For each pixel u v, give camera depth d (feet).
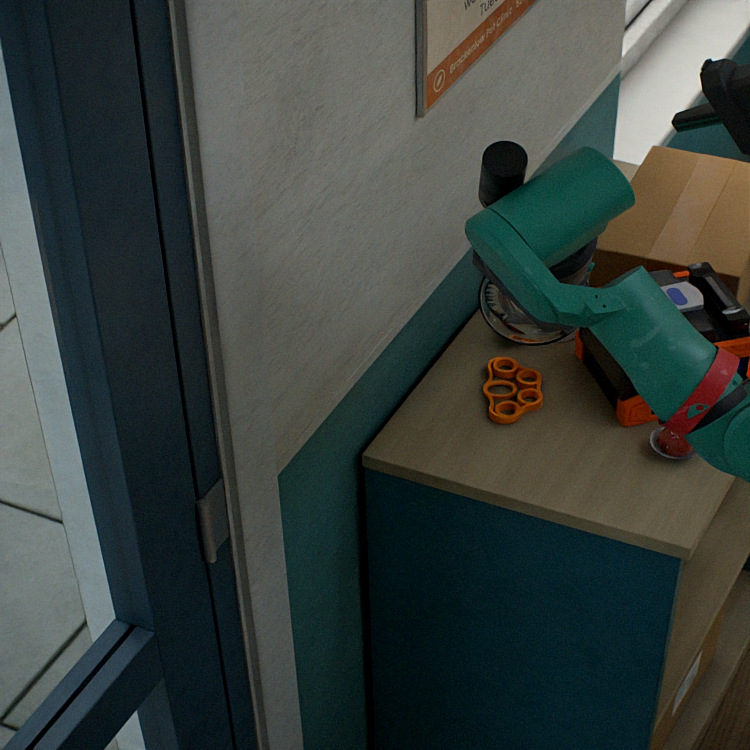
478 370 6.871
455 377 6.840
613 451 6.506
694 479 6.385
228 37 4.539
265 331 5.498
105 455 4.951
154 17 4.284
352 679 7.459
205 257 4.929
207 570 5.731
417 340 6.780
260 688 6.415
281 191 5.265
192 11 4.348
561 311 4.499
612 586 6.456
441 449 6.522
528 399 6.736
